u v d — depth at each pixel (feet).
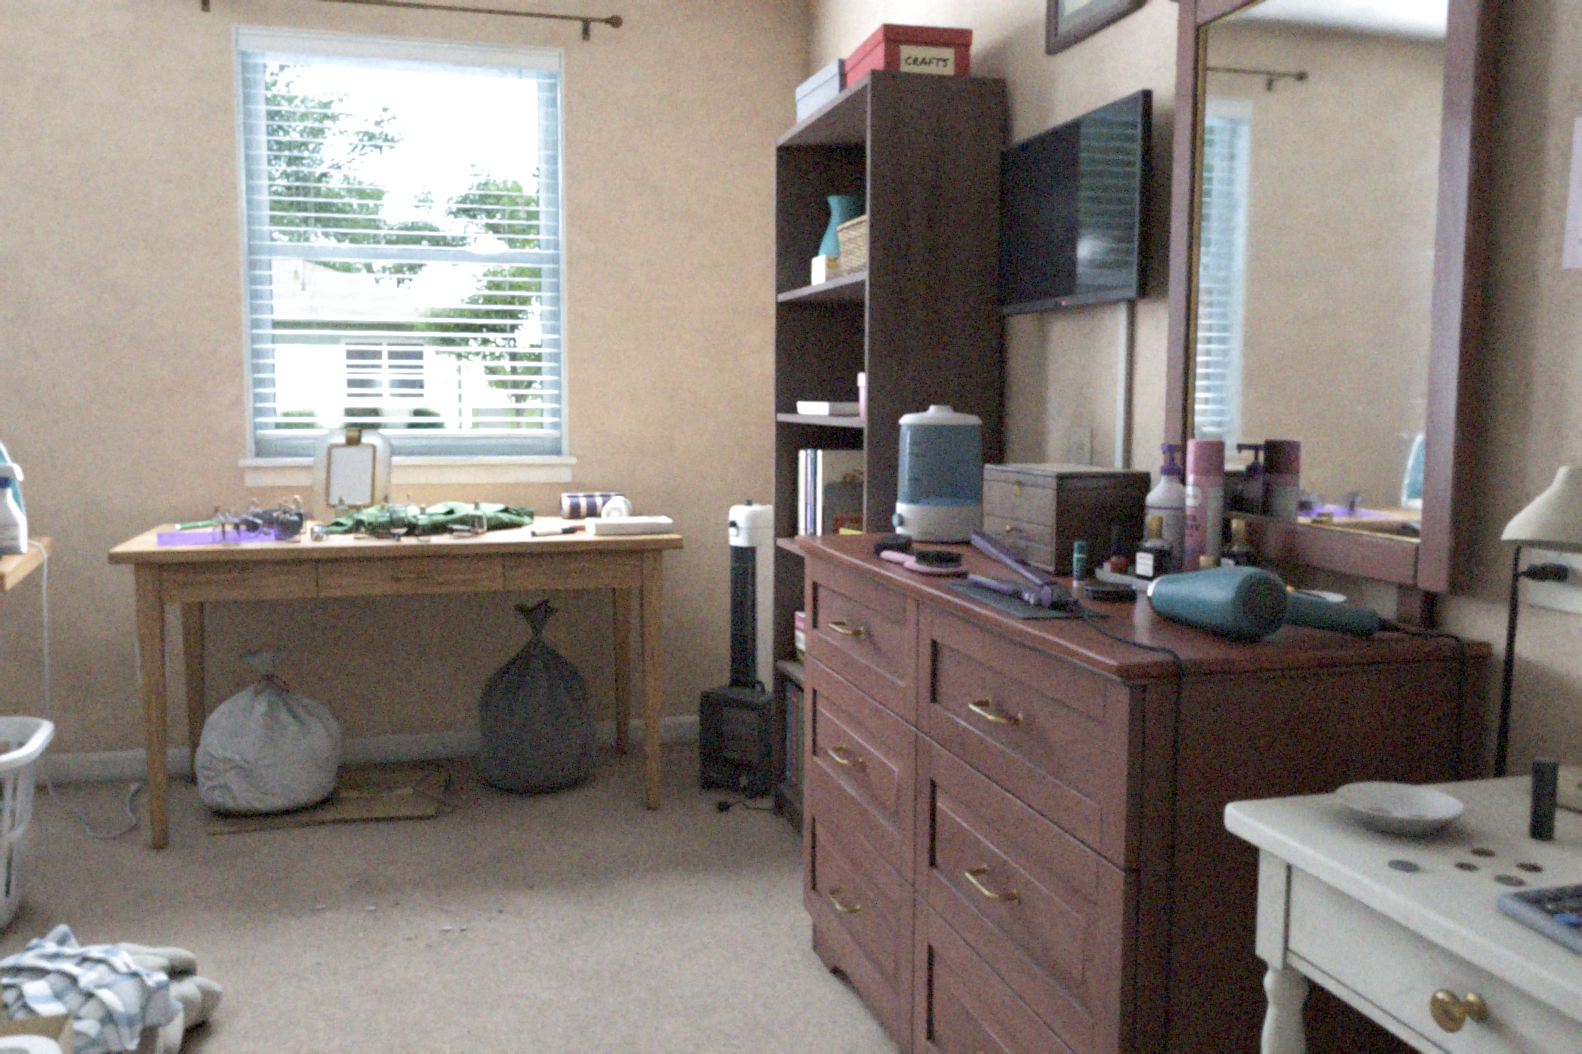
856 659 7.635
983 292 9.136
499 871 10.349
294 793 11.486
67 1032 5.806
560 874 10.290
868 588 7.397
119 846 10.877
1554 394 4.771
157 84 12.288
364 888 9.981
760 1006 8.089
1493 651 5.072
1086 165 7.546
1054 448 8.601
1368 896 3.516
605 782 12.728
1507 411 4.981
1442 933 3.260
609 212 13.497
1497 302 5.016
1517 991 3.194
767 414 14.140
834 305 11.447
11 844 10.913
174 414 12.593
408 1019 7.900
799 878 10.229
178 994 7.544
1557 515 3.800
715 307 13.881
